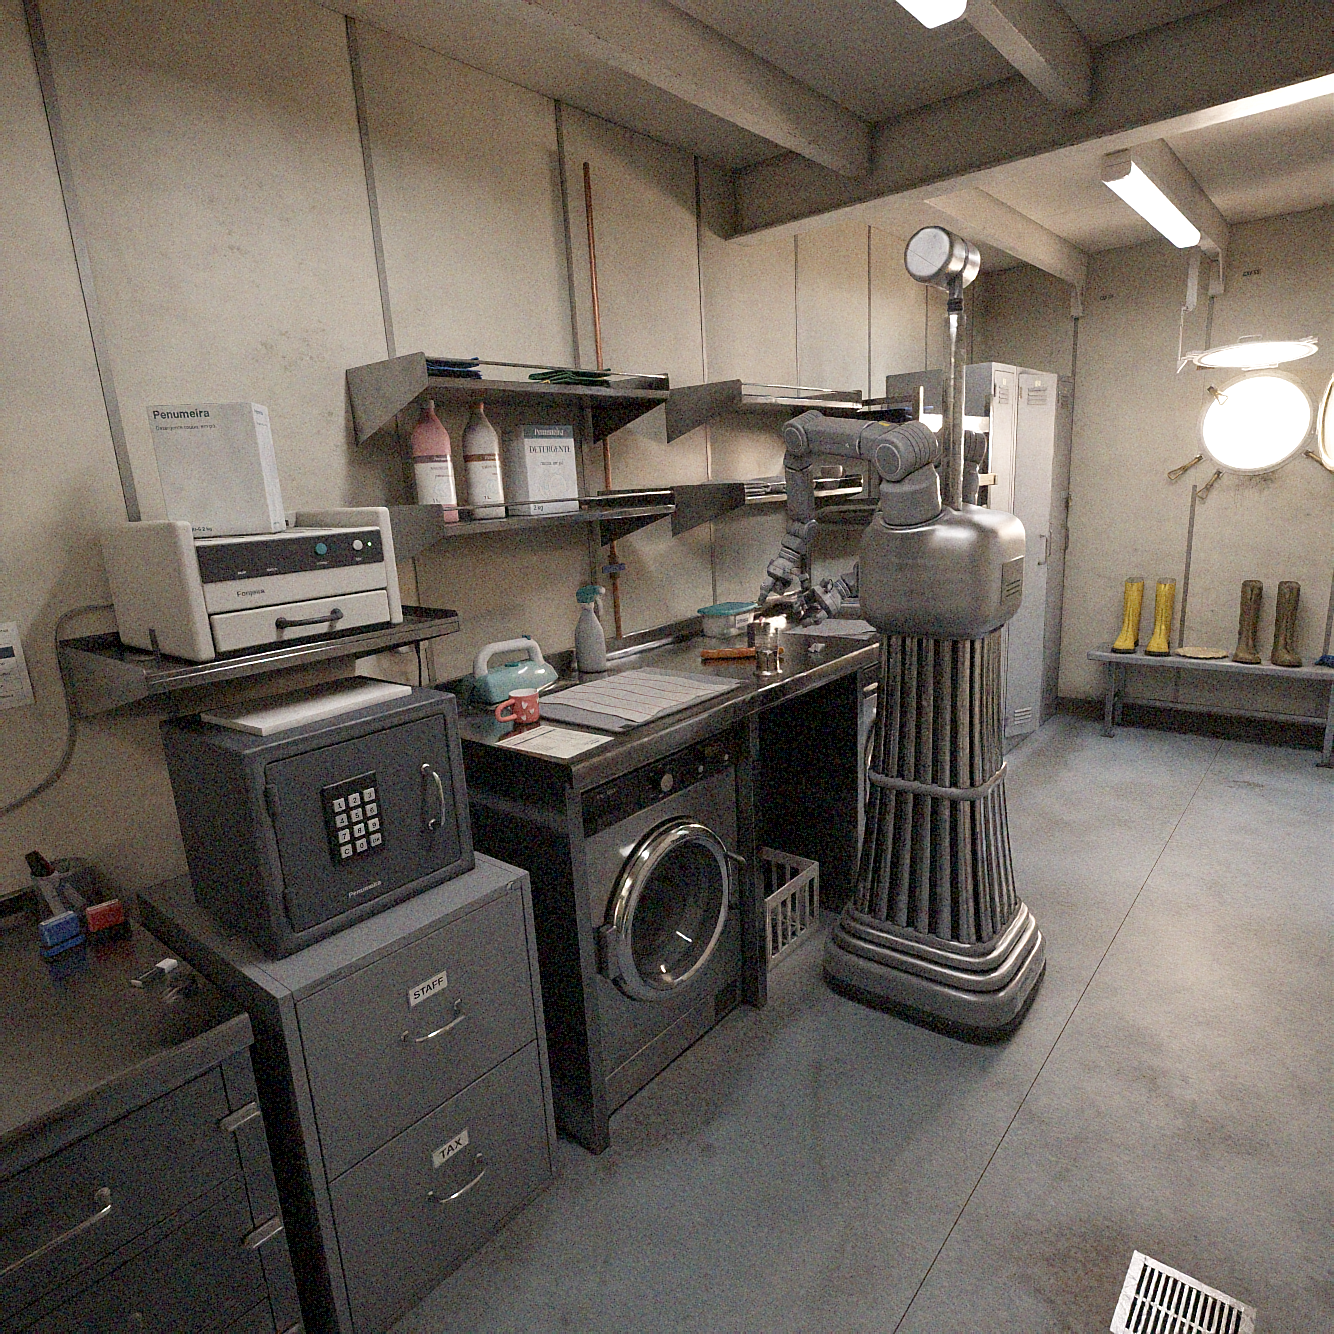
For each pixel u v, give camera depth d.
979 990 2.116
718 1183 1.764
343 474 1.886
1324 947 2.465
